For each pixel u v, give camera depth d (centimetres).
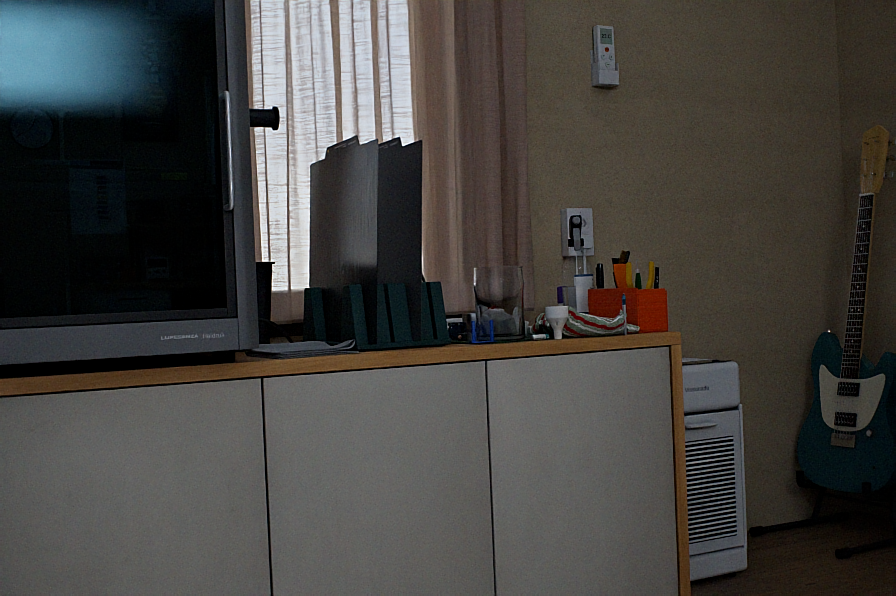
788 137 296.6
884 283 294.1
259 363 169.7
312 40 225.9
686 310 279.5
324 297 205.5
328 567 174.9
